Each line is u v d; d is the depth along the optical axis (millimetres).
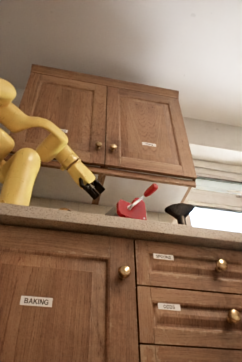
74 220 908
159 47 2144
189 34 2083
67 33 2077
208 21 2025
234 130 2565
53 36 2090
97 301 813
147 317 806
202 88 2367
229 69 2259
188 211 1061
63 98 1841
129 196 1719
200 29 2060
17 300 772
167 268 916
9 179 1049
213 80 2320
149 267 903
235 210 2192
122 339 759
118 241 938
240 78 2309
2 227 893
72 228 923
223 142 2424
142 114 1893
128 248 929
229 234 988
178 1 1940
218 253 982
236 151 2387
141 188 1673
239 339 816
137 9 1973
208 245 990
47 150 1245
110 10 1976
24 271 823
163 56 2190
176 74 2286
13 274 812
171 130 1855
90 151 1589
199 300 865
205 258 962
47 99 1804
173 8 1969
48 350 713
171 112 1967
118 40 2110
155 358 746
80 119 1743
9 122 1178
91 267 871
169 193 1702
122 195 1713
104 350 742
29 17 2005
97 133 1691
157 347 763
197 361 760
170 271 915
